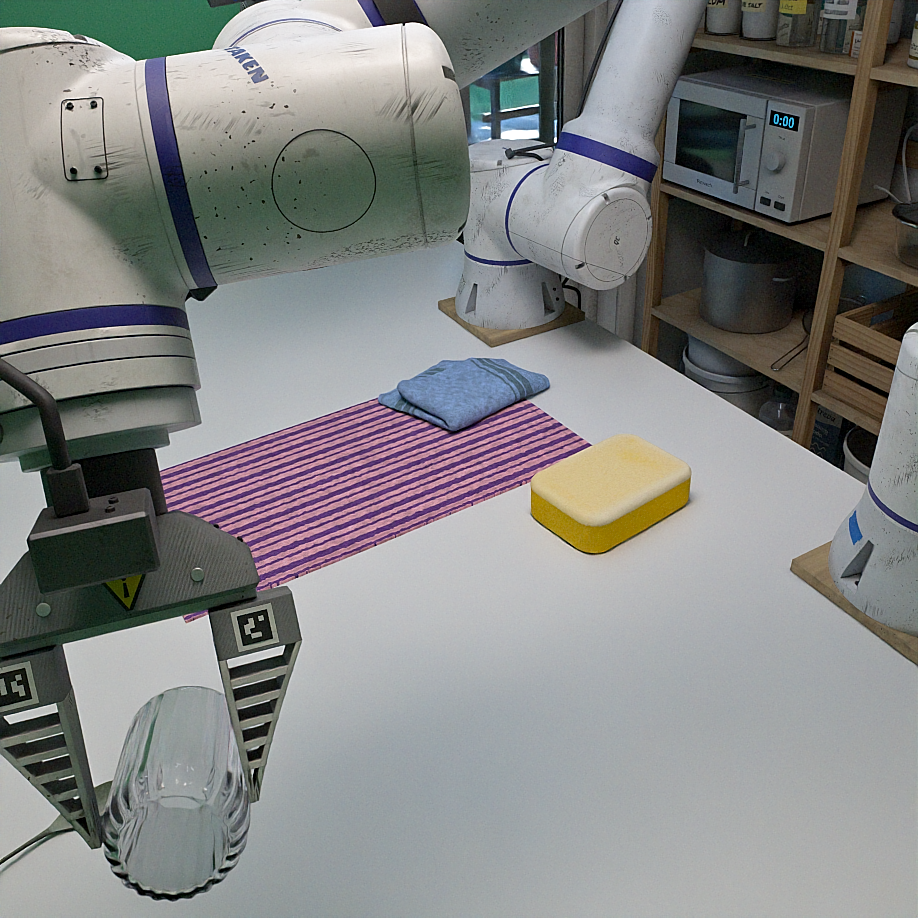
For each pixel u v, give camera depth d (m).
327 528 1.103
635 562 1.027
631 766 0.792
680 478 1.076
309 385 1.430
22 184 0.334
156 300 0.364
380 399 1.354
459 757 0.810
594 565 1.026
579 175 1.277
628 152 1.259
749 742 0.807
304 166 0.353
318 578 1.031
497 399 1.308
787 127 1.901
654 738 0.817
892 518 0.870
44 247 0.336
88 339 0.341
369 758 0.814
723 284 2.313
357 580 1.025
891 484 0.860
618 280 1.345
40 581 0.305
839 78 2.086
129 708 0.877
